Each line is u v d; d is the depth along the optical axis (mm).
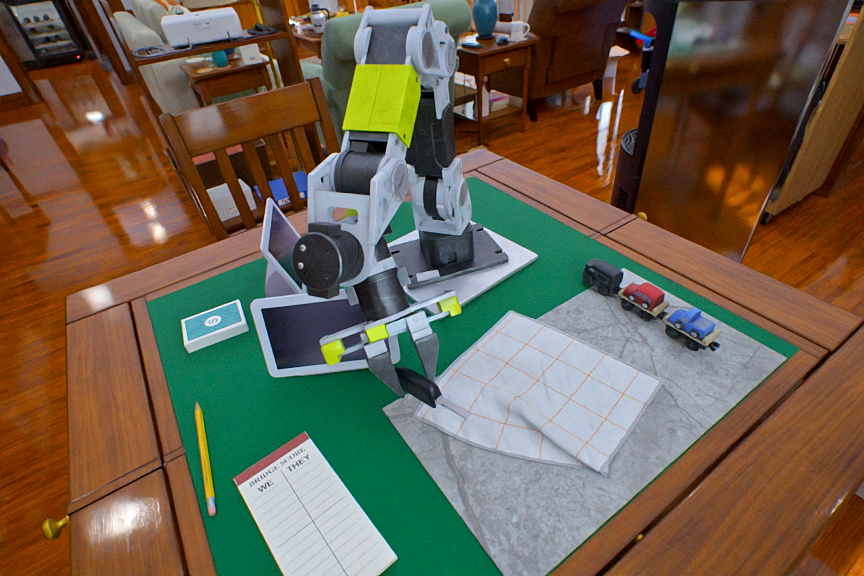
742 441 497
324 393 594
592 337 630
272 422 565
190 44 1865
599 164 2773
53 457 1446
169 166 3309
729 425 511
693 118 1245
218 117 1148
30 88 5002
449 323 678
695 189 1356
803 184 2026
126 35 3439
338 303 577
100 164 3454
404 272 513
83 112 4657
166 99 3314
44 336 1918
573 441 498
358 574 418
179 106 3370
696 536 425
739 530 426
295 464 510
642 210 1471
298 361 604
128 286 819
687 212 1408
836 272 1835
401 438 533
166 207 2786
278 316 578
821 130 1820
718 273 718
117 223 2673
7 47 4747
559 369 589
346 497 476
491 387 568
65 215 2812
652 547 420
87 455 548
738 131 1217
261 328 583
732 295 676
